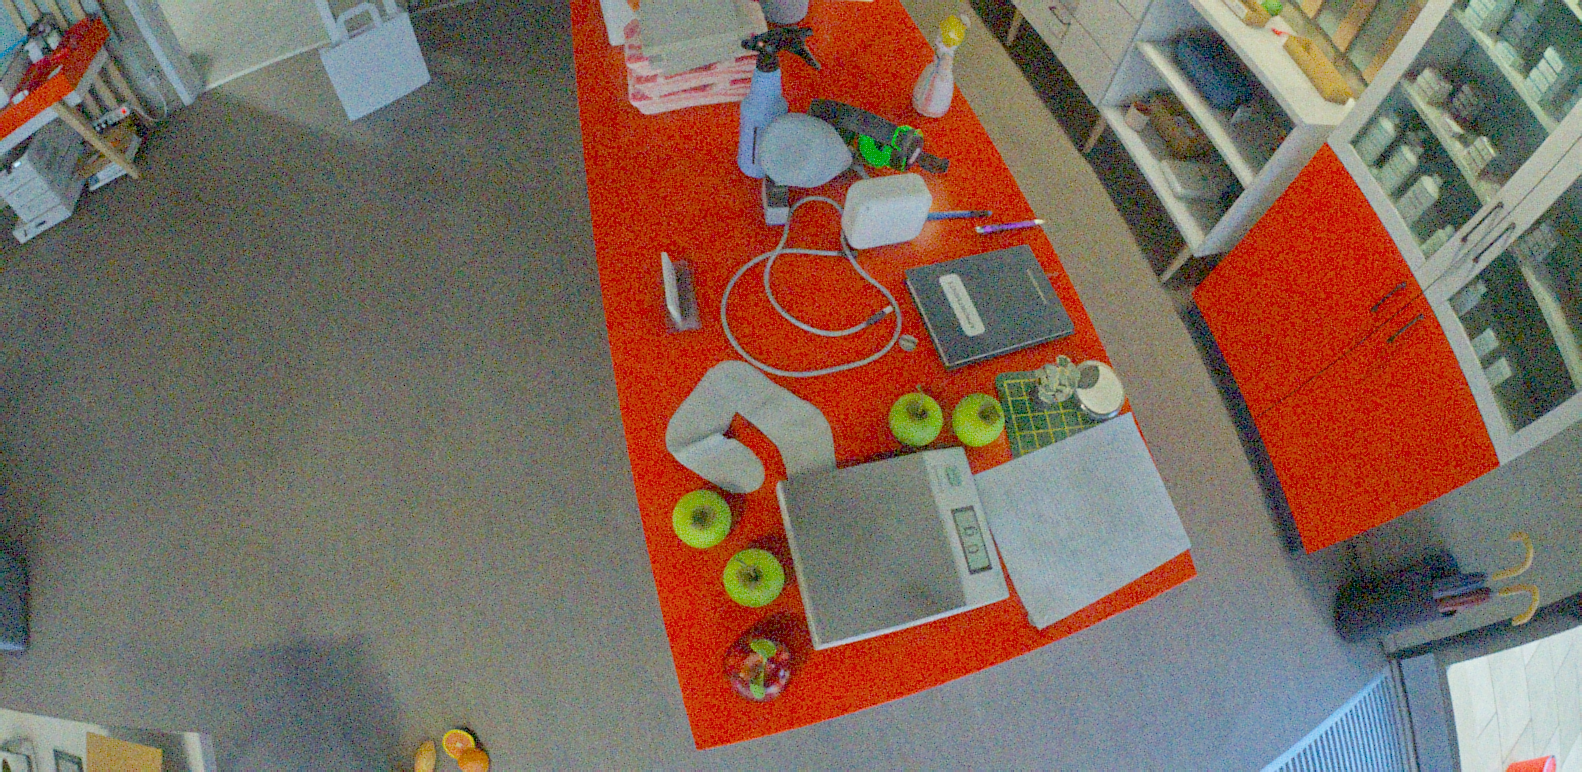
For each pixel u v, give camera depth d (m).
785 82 1.149
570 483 1.696
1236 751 1.412
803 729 1.451
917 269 0.950
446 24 2.589
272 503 1.570
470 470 1.686
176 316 1.815
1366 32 1.297
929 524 0.756
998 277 0.955
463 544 1.592
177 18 2.788
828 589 0.715
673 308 0.855
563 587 1.569
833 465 0.825
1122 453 0.855
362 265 1.962
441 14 2.629
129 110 2.102
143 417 1.625
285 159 2.177
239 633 1.379
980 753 1.435
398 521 1.599
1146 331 2.049
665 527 0.777
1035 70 2.653
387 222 2.048
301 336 1.825
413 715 1.367
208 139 2.235
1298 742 1.408
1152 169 2.031
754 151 0.979
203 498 1.540
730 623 0.730
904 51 1.223
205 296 1.863
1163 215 2.312
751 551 0.724
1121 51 1.938
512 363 1.841
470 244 2.022
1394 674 1.487
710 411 0.847
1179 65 1.840
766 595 0.698
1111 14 1.920
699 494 0.743
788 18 1.216
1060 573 0.776
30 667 1.101
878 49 1.219
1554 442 0.904
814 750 1.428
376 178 2.139
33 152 1.637
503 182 2.149
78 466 1.496
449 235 2.034
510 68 2.437
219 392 1.705
